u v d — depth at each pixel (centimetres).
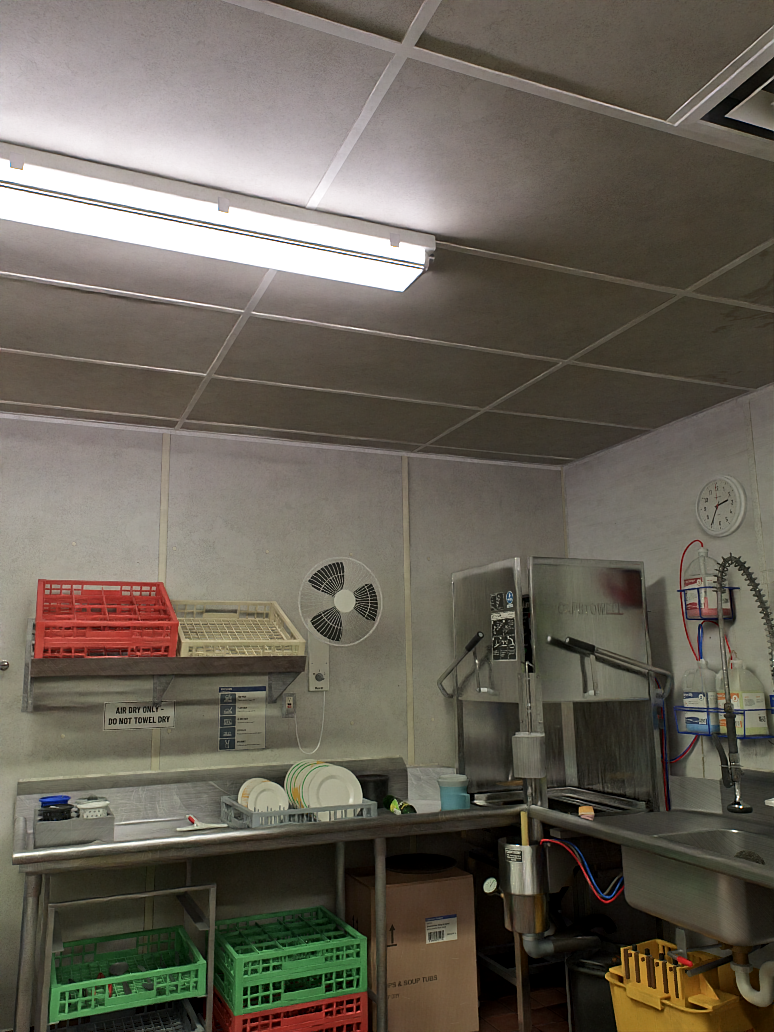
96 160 188.3
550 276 245.8
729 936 253.3
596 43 156.1
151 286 248.4
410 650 418.8
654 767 365.5
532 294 257.3
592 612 364.3
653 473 405.7
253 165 190.5
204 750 372.2
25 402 350.9
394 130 179.2
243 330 280.4
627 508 421.9
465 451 439.0
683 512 385.7
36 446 367.1
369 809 327.4
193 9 146.8
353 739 399.6
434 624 426.8
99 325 275.4
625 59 160.3
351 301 259.8
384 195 203.0
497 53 157.9
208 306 261.3
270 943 322.3
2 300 256.8
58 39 153.5
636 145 186.1
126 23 149.8
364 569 417.1
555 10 148.3
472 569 393.6
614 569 372.8
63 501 367.4
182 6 146.2
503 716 411.4
